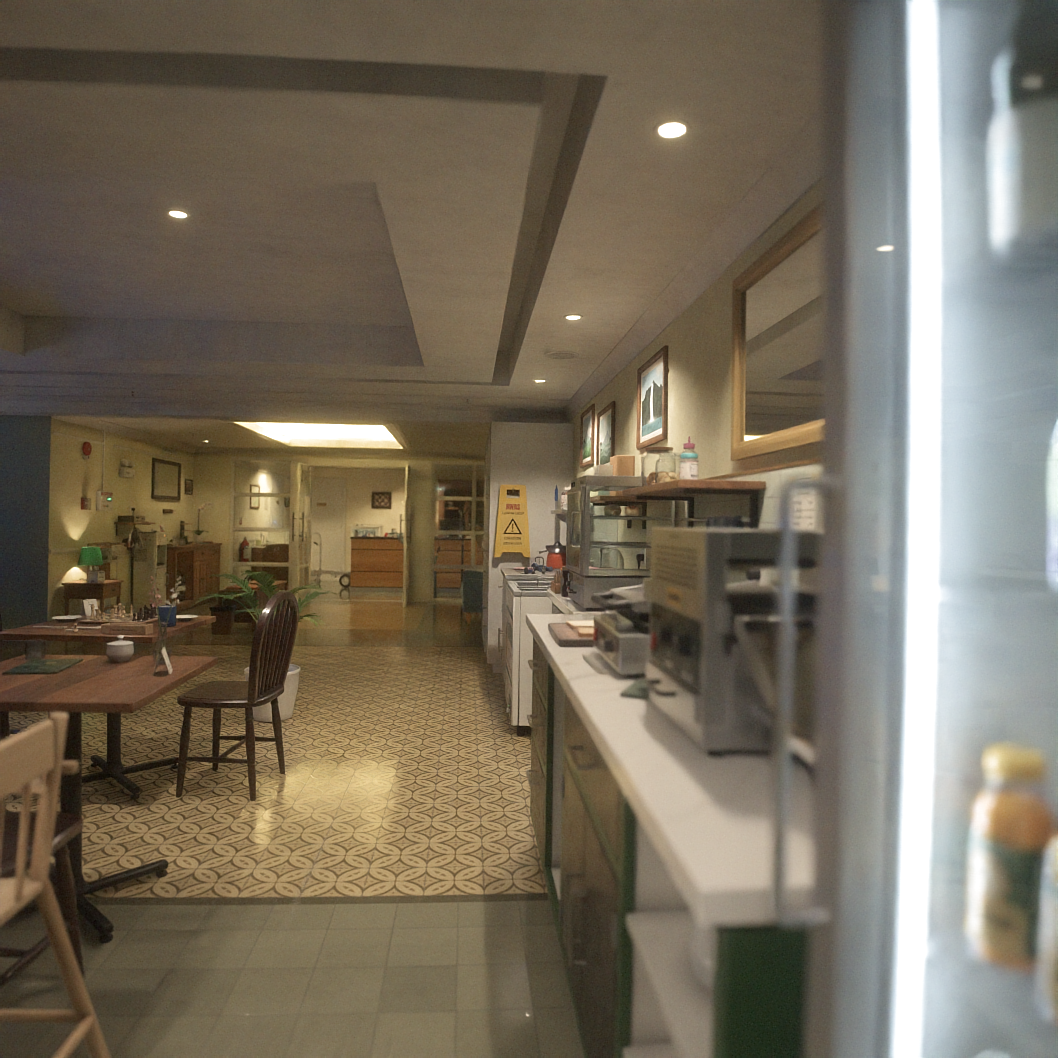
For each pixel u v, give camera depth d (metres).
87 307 4.316
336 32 1.448
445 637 7.917
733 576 2.430
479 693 5.368
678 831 0.866
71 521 7.587
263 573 4.271
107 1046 1.677
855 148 0.578
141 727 4.305
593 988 1.463
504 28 1.432
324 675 5.878
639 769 1.086
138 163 1.995
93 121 1.774
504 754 3.965
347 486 14.977
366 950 2.113
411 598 11.292
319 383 5.321
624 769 1.093
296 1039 1.730
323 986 1.939
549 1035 1.767
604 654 1.887
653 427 3.503
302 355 4.637
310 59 1.660
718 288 2.626
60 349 4.519
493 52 1.509
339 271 3.658
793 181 1.954
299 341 4.636
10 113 1.731
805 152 1.839
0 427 7.128
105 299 4.154
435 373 4.886
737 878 0.749
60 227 3.100
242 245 3.313
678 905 1.238
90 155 1.947
